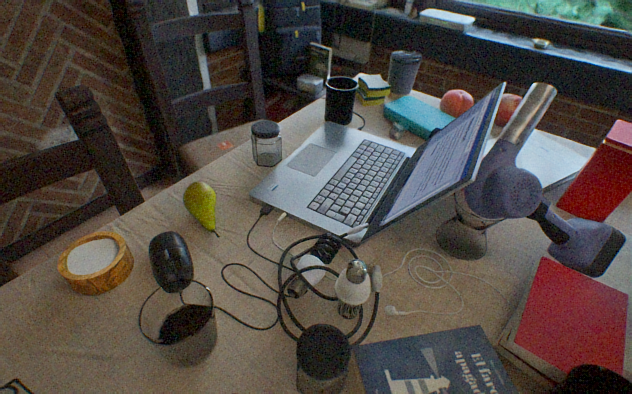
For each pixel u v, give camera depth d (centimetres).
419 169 61.7
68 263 48.8
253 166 73.4
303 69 178.9
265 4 159.2
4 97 116.3
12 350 43.0
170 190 66.0
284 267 54.4
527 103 47.5
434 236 60.9
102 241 52.2
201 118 174.2
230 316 47.8
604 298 47.2
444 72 183.7
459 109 88.2
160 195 64.9
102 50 134.4
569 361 40.5
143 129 164.3
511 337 43.4
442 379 40.2
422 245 59.2
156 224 59.7
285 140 81.5
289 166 71.8
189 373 42.0
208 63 170.7
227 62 179.9
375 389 39.0
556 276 49.9
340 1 186.5
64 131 136.0
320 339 37.5
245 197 66.0
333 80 86.4
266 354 44.1
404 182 63.2
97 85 138.6
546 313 45.3
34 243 144.4
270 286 51.4
